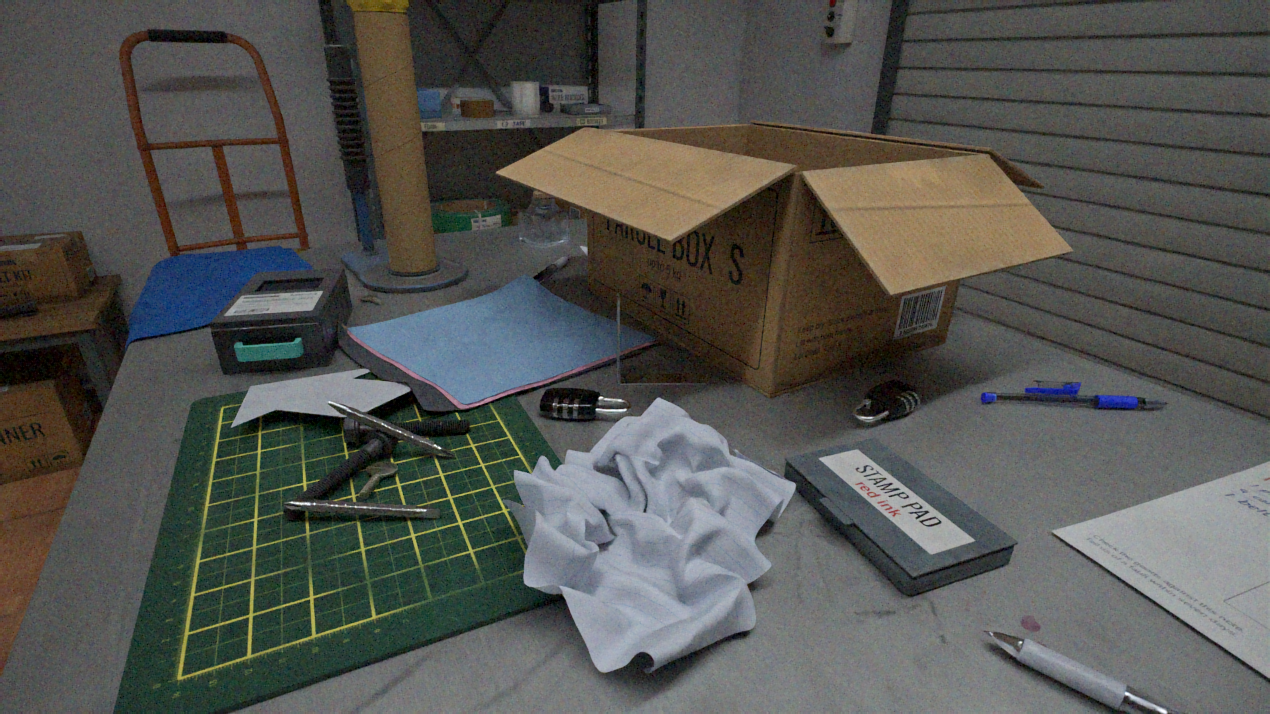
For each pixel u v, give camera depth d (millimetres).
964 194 485
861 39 2255
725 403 496
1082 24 1614
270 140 1890
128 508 372
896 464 397
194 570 323
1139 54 1523
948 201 472
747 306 502
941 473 415
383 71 652
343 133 756
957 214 467
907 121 2114
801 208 445
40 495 1758
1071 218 1723
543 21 2360
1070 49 1648
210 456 415
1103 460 431
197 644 283
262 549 338
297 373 534
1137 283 1619
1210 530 366
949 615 308
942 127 2000
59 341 1680
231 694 261
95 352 1722
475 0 2230
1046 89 1716
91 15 1795
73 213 1939
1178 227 1523
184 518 359
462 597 309
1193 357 1550
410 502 375
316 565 328
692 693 268
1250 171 1391
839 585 325
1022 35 1744
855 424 470
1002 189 508
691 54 2684
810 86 2501
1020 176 579
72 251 1829
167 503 371
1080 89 1646
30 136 1830
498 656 284
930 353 587
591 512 317
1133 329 1645
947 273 424
